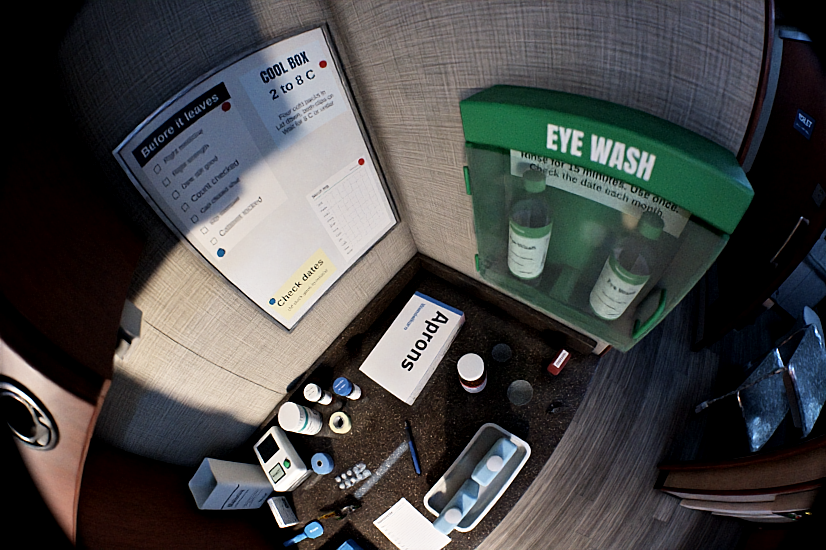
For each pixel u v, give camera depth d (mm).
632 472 812
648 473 766
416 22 227
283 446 460
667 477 650
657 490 674
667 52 96
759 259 551
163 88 143
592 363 509
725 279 895
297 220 420
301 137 352
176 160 208
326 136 387
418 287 759
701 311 1119
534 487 950
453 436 489
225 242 323
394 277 726
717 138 111
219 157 261
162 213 217
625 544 542
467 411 518
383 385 546
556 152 194
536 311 569
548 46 174
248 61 216
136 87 106
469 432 488
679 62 94
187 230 262
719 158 99
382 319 717
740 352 859
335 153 418
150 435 243
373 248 603
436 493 412
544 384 514
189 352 321
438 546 331
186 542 134
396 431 519
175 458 298
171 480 243
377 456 487
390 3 213
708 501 332
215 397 389
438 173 455
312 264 486
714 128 108
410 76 312
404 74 315
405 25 238
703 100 100
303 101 320
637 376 1132
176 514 176
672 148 115
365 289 662
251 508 374
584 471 922
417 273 786
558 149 190
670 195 139
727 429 640
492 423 467
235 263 351
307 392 531
